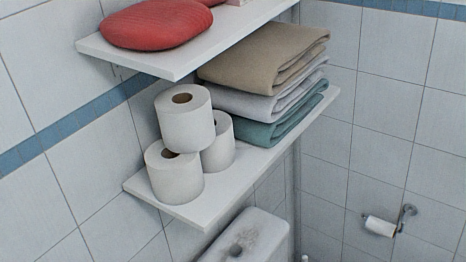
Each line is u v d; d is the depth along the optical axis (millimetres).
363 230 1680
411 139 1334
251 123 1015
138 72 907
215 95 1021
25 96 718
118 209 979
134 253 1072
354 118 1421
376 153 1443
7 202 749
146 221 1073
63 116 789
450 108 1206
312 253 1961
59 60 749
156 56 686
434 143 1294
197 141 859
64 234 873
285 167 1661
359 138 1452
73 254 908
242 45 996
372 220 1513
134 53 702
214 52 704
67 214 864
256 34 1079
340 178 1605
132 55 696
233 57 976
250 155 1004
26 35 689
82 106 818
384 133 1383
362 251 1750
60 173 821
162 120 841
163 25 668
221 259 1291
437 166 1330
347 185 1604
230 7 833
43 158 781
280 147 1019
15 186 752
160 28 662
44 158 783
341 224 1738
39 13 696
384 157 1432
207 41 716
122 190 971
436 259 1535
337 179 1617
